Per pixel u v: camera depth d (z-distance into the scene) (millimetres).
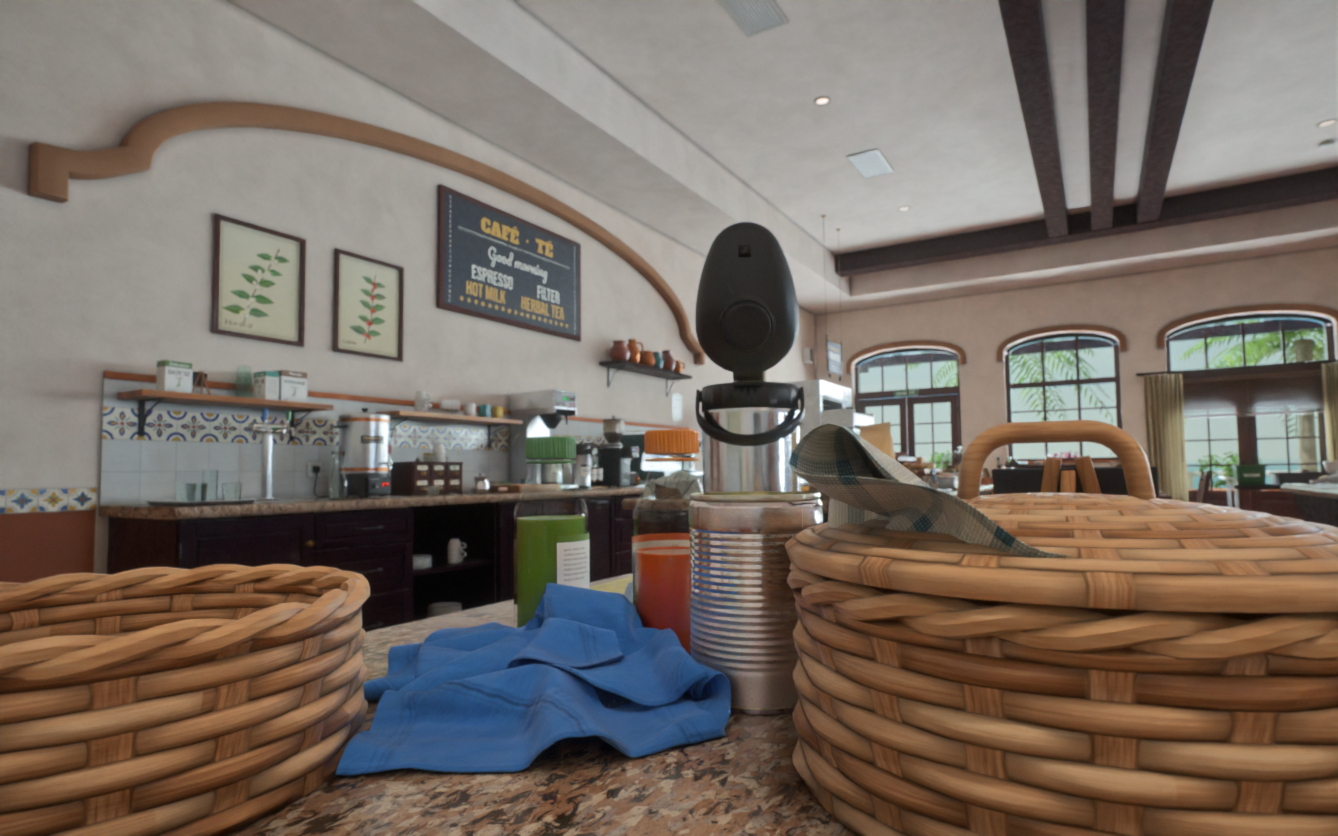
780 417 844
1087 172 7210
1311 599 180
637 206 6788
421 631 554
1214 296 8901
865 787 232
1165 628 184
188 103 3612
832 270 9775
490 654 392
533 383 5754
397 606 3791
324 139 4245
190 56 3631
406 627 569
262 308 3885
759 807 257
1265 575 183
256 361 3848
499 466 5375
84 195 3226
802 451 266
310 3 3816
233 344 3748
